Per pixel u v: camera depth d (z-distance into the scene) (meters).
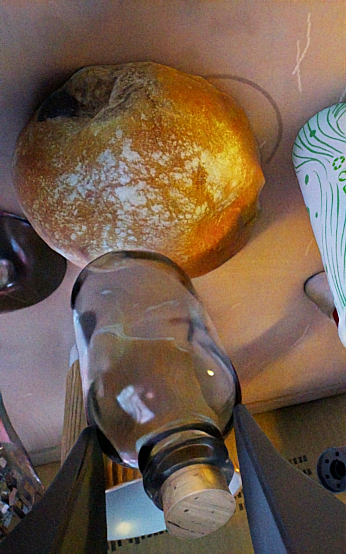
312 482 0.113
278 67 0.244
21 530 0.100
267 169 0.289
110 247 0.217
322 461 0.285
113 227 0.210
